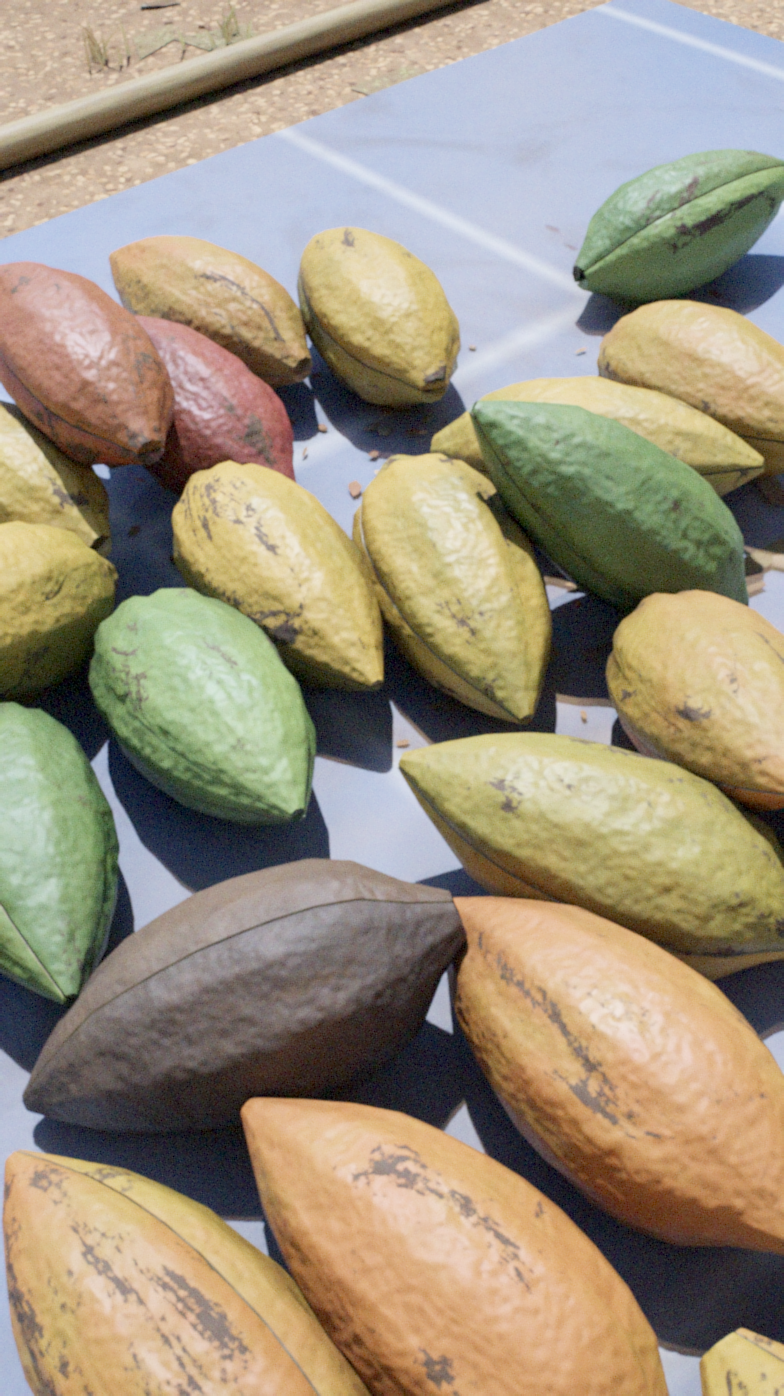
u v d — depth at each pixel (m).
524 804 0.542
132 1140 0.536
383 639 0.726
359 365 0.823
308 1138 0.458
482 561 0.646
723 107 1.151
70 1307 0.416
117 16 1.357
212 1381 0.400
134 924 0.606
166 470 0.775
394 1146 0.448
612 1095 0.460
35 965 0.527
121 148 1.153
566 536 0.658
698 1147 0.445
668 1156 0.448
